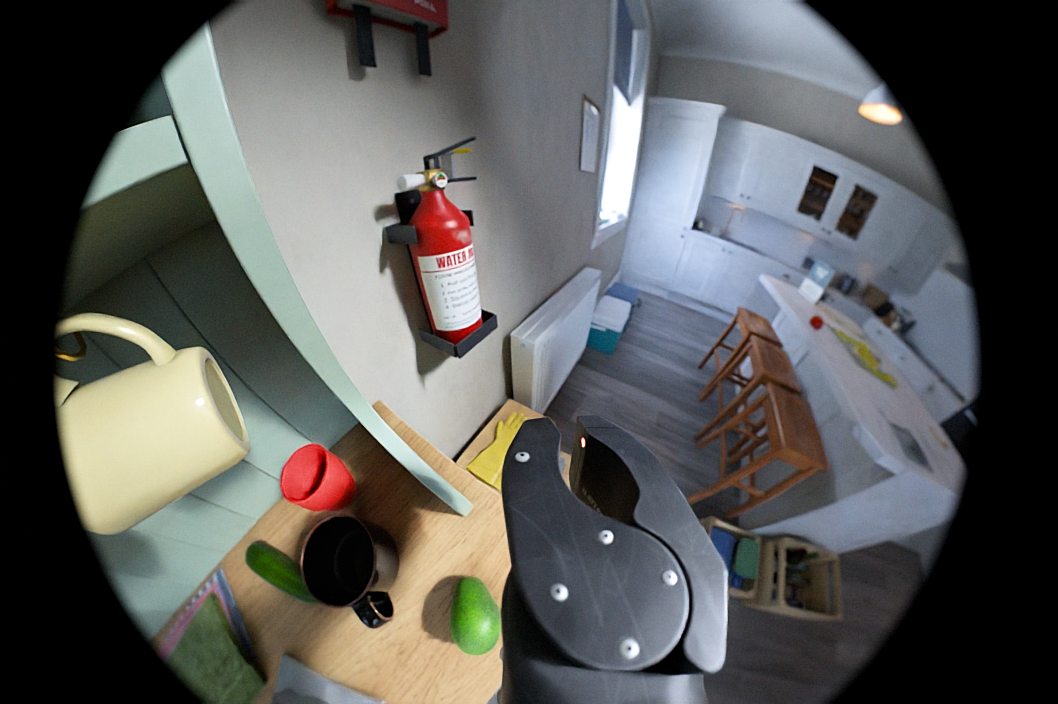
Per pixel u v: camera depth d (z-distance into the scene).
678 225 1.910
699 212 2.051
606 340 1.704
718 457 1.094
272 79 0.078
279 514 0.232
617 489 0.091
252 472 0.206
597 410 1.411
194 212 0.060
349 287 0.305
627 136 1.344
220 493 0.160
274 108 0.101
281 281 0.081
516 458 0.094
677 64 1.060
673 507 0.062
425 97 0.231
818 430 0.498
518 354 0.814
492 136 0.382
